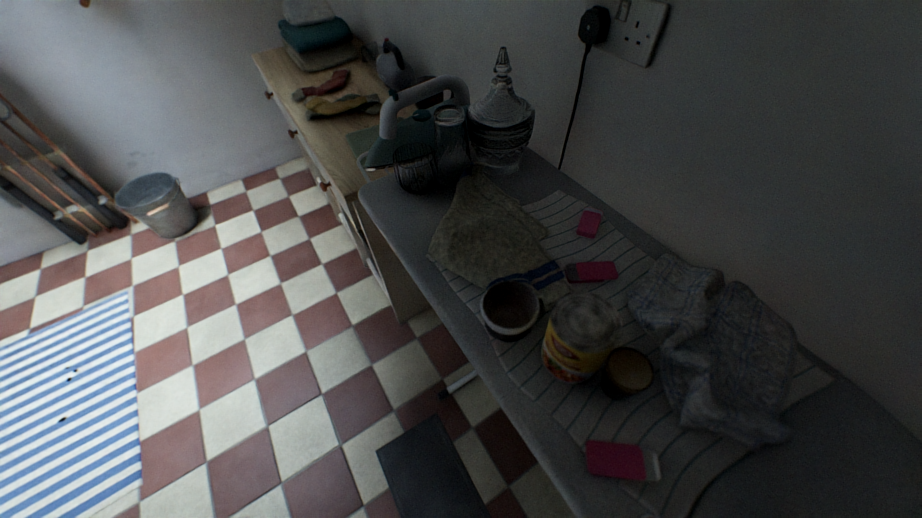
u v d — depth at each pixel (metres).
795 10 0.391
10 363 1.464
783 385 0.424
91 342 1.508
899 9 0.332
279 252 1.795
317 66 1.383
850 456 0.381
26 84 1.477
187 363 1.431
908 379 0.453
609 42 0.581
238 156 2.108
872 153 0.390
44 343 1.516
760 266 0.548
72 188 1.727
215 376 1.391
